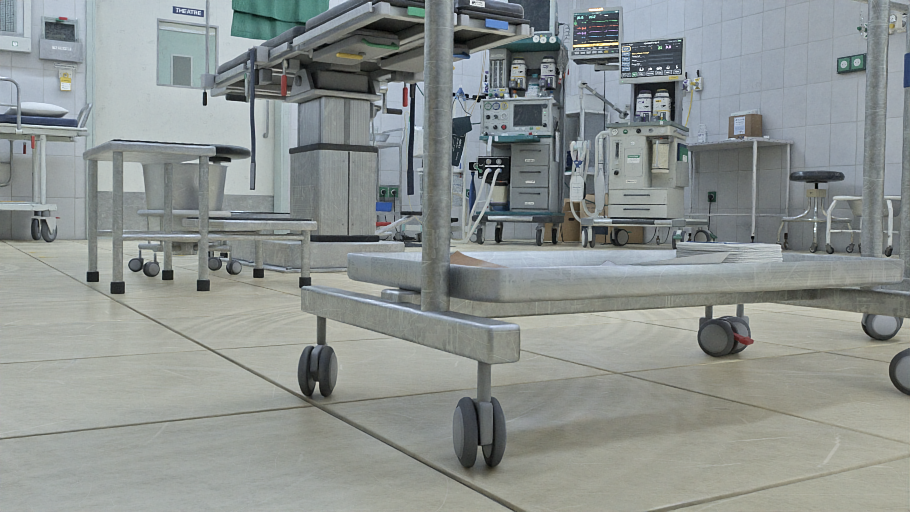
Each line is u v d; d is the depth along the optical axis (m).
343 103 3.145
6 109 5.950
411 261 0.816
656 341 1.427
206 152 2.203
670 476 0.675
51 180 6.110
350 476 0.665
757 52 6.600
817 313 1.905
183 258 3.833
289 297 2.097
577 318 1.742
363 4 2.454
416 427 0.820
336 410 0.887
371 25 2.645
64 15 6.115
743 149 6.717
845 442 0.788
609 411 0.901
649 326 1.628
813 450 0.759
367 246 3.143
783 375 1.129
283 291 2.258
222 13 6.850
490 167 6.504
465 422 0.673
